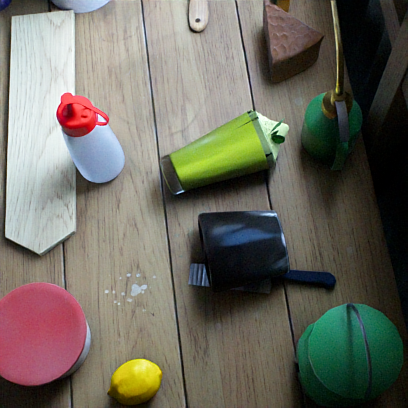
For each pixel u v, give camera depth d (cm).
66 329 80.0
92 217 92.9
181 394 83.9
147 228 91.7
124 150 96.0
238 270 82.6
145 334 86.8
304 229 90.0
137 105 98.3
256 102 97.0
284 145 94.4
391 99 80.7
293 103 96.5
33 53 101.3
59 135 96.2
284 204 91.4
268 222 85.6
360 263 87.9
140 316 87.7
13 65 100.8
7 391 85.7
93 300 88.9
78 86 100.1
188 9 103.3
